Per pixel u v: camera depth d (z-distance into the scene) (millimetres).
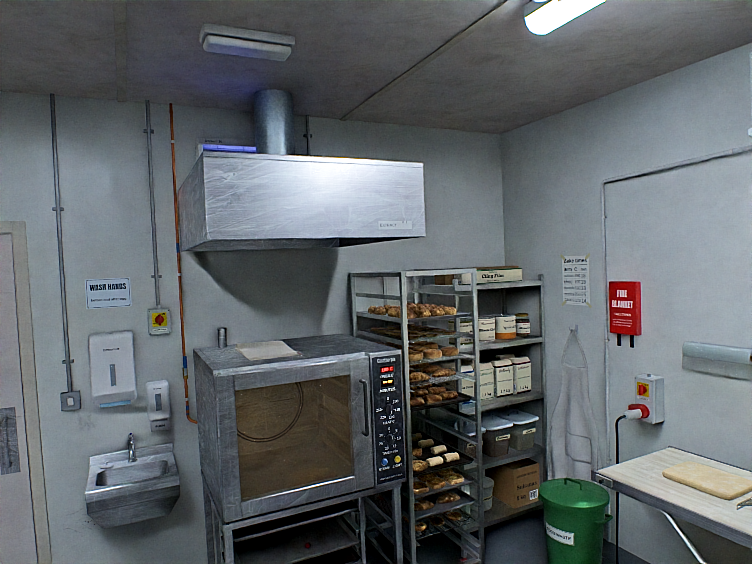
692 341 2475
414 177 2214
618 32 2032
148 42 1952
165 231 2700
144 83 2376
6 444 2353
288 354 2391
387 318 2760
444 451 2960
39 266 2451
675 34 2062
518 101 2904
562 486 2854
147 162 2655
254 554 2412
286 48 1953
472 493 3317
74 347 2523
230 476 2094
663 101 2540
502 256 3687
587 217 3012
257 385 2137
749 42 2155
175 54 2075
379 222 2142
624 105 2742
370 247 3227
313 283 3066
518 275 3308
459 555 3127
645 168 2654
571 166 3097
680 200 2494
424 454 2953
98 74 2237
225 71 2283
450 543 3268
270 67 2263
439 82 2547
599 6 1812
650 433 2710
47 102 2451
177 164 2720
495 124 3386
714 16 1907
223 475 2082
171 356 2724
